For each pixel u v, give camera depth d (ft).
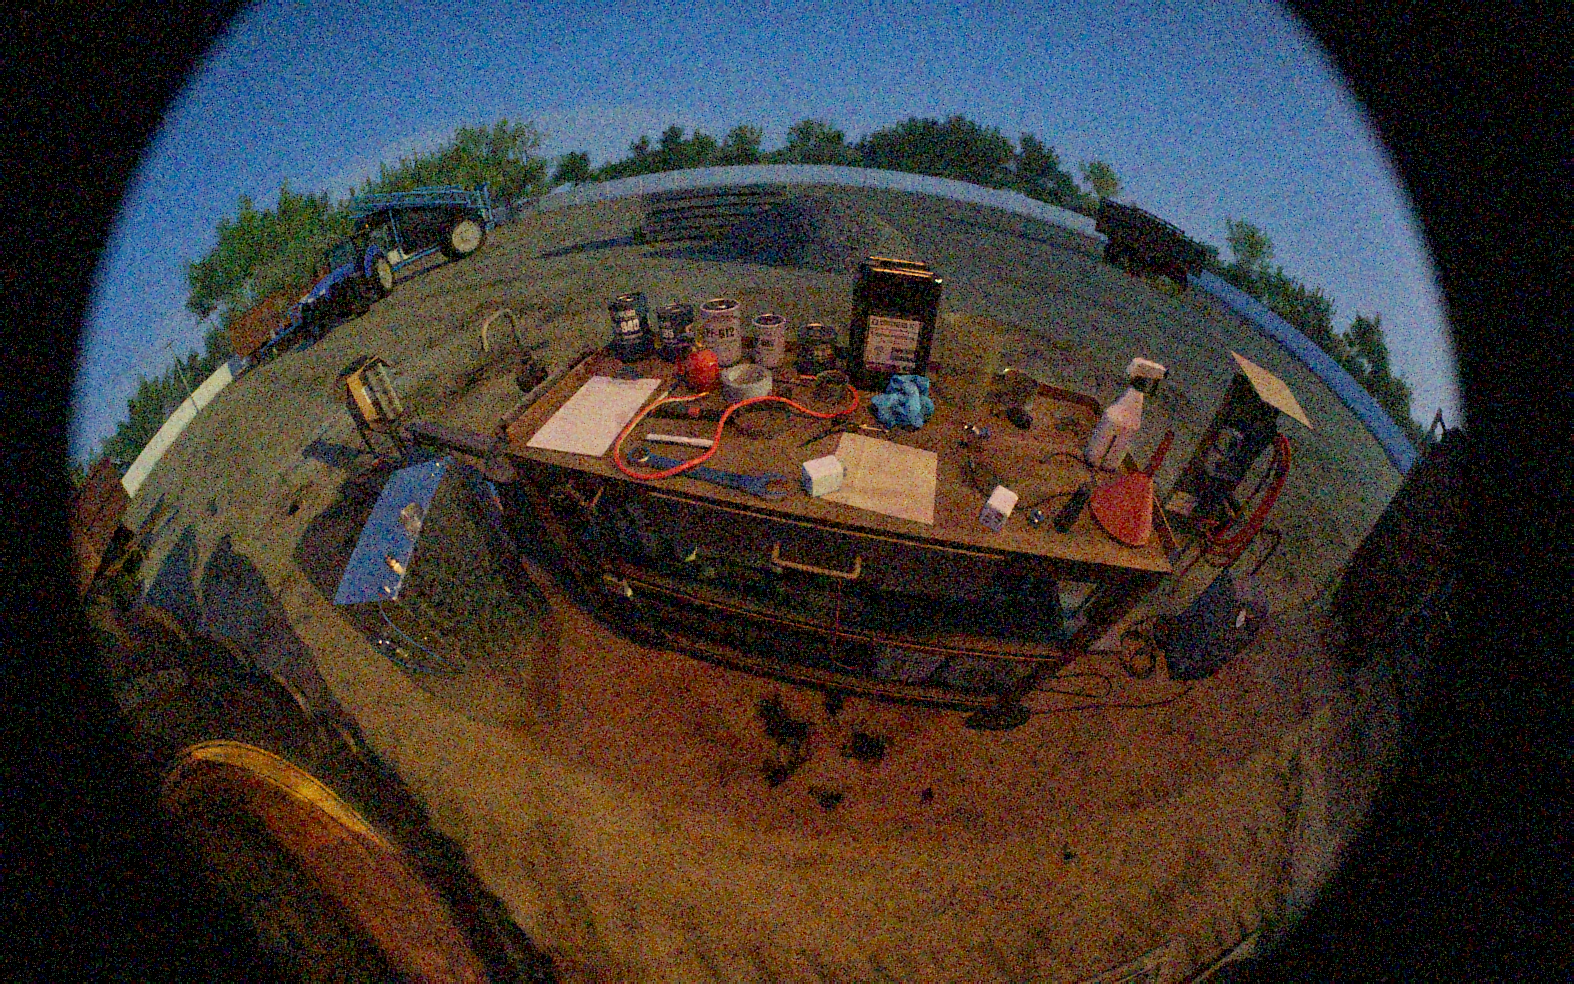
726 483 2.200
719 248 19.522
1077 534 1.851
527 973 0.981
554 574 4.929
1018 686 2.993
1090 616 3.983
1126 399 1.912
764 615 3.003
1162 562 1.614
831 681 3.653
